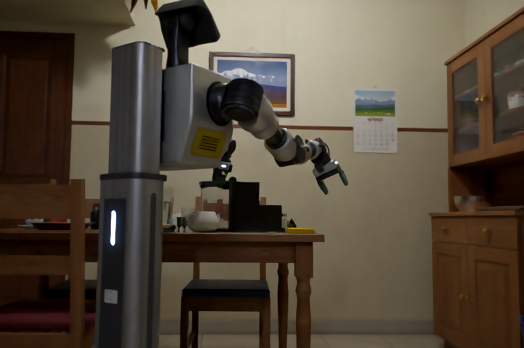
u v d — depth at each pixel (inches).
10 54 136.70
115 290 48.19
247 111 51.21
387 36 143.36
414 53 143.42
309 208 138.20
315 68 141.41
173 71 52.58
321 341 127.29
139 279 47.65
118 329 47.55
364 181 139.69
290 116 139.92
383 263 138.20
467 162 117.89
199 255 74.04
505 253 93.32
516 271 89.78
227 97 51.71
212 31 58.41
